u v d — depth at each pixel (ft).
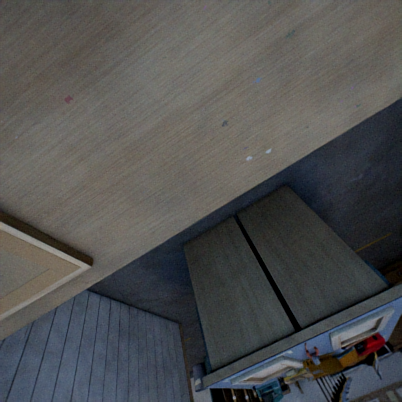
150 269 5.981
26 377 3.754
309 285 3.604
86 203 0.751
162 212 0.866
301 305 3.486
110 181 0.721
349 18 0.593
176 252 5.799
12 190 0.657
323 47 0.623
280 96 0.684
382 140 5.102
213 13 0.512
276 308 3.641
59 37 0.471
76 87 0.535
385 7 0.598
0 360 3.589
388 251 9.614
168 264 6.047
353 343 4.155
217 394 11.854
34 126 0.565
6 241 0.714
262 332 3.529
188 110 0.639
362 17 0.599
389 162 5.687
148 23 0.494
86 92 0.547
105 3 0.456
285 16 0.552
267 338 3.443
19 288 0.870
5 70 0.483
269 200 5.122
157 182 0.770
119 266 1.009
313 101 0.725
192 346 10.952
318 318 3.272
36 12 0.440
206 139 0.713
